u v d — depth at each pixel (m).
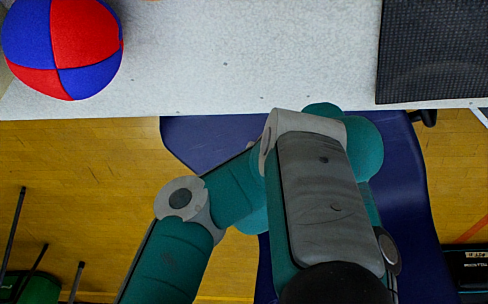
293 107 0.331
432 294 0.792
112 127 1.531
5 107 0.361
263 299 0.950
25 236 2.267
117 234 2.157
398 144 0.783
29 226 2.175
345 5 0.262
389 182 0.877
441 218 1.790
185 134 0.800
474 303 1.798
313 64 0.298
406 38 0.271
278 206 0.089
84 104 0.350
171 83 0.324
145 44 0.298
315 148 0.099
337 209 0.083
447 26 0.262
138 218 2.015
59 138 1.606
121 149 1.624
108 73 0.259
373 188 0.899
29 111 0.362
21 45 0.234
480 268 1.838
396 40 0.272
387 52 0.279
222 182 0.134
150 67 0.313
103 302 2.946
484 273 1.823
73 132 1.572
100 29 0.244
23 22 0.232
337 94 0.317
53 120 1.530
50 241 2.287
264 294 0.954
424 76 0.292
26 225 2.170
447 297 0.776
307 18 0.271
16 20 0.234
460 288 1.822
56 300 2.649
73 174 1.781
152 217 1.996
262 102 0.330
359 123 0.132
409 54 0.280
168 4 0.272
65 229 2.166
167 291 0.117
